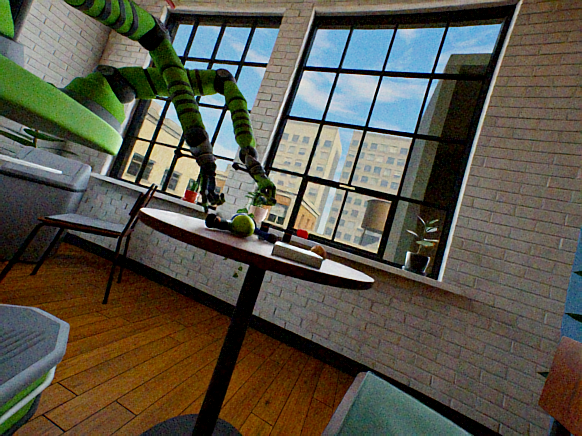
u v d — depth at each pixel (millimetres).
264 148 2051
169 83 778
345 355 1577
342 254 1488
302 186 1982
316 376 1399
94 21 2774
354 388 596
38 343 702
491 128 1589
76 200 1996
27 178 1723
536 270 1398
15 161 1264
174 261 2089
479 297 1435
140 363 1075
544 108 1541
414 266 1403
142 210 516
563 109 1515
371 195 1807
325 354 1599
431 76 1853
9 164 1697
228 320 1777
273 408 1047
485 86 1723
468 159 1661
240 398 1044
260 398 1082
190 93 793
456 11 1885
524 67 1609
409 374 1461
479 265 1472
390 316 1546
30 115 567
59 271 1766
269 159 2104
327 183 1919
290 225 1940
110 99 798
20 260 1750
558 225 1411
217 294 1915
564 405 497
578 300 1327
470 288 1457
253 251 410
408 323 1511
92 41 2789
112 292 1660
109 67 831
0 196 1677
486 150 1571
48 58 2532
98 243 2370
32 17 2404
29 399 638
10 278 1513
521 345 1351
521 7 1687
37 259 1791
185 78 801
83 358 1025
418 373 1449
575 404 480
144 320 1425
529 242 1425
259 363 1347
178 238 413
